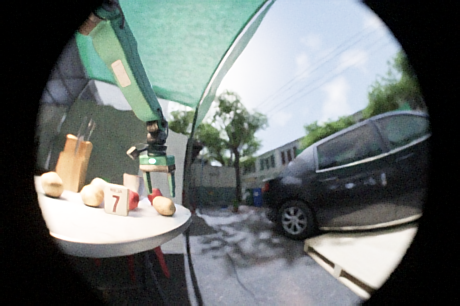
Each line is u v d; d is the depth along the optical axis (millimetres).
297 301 214
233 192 6768
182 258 805
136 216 205
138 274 351
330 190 946
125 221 149
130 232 115
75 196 112
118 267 297
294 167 1554
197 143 3688
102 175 725
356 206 629
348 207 705
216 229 1912
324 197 987
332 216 837
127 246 82
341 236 651
